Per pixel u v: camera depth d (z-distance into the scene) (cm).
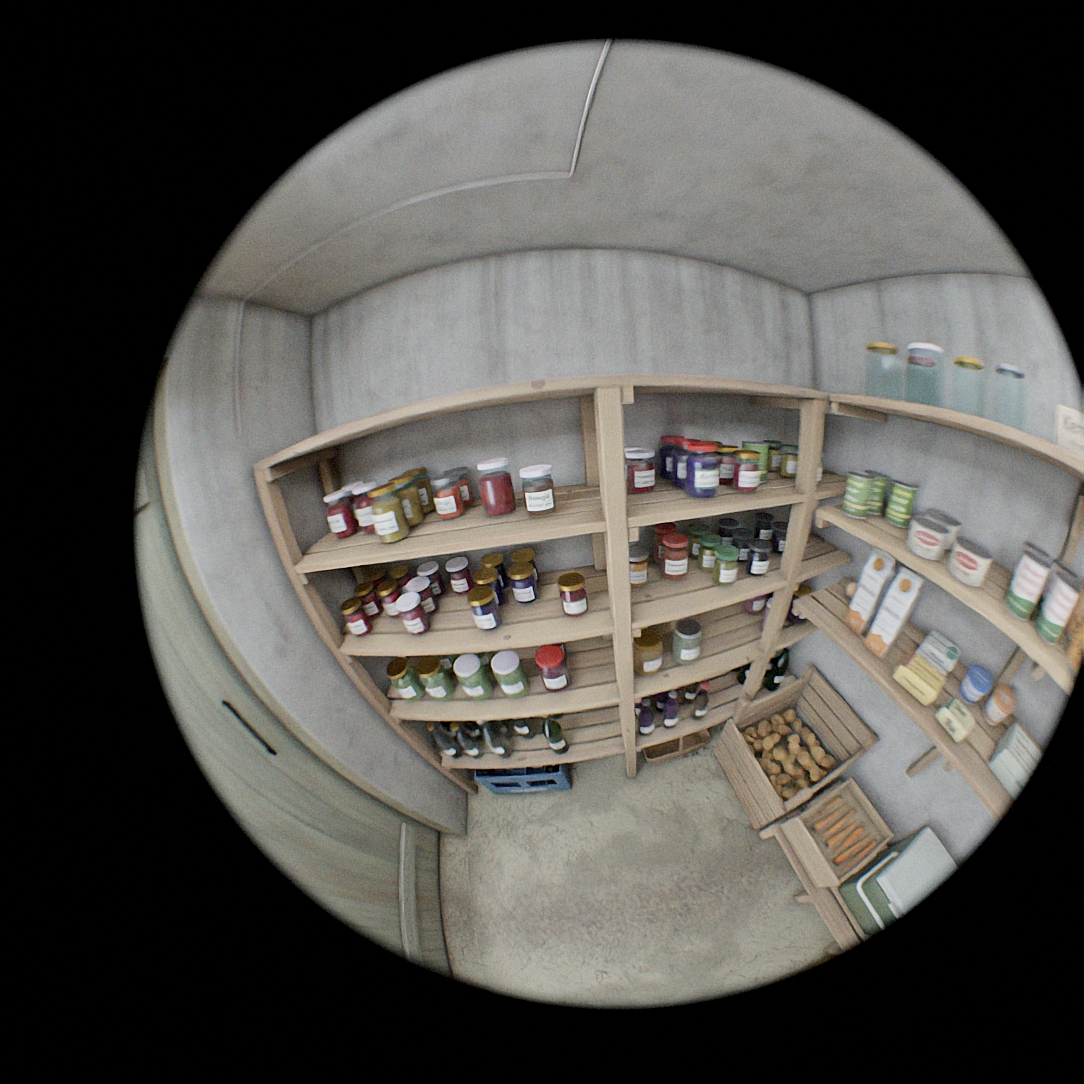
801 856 42.7
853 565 81.6
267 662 26.2
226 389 16.1
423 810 55.8
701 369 76.1
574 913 40.4
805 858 40.4
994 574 25.4
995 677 21.7
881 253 29.6
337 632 51.2
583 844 74.3
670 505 60.5
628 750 91.8
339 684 49.2
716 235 46.7
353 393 54.3
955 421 24.8
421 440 65.6
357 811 35.1
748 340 75.1
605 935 30.1
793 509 69.2
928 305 31.0
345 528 52.3
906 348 44.7
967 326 22.4
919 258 22.1
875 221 20.0
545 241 49.3
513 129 11.7
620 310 65.1
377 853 28.3
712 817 82.3
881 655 48.9
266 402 30.7
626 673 71.4
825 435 86.9
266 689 23.6
